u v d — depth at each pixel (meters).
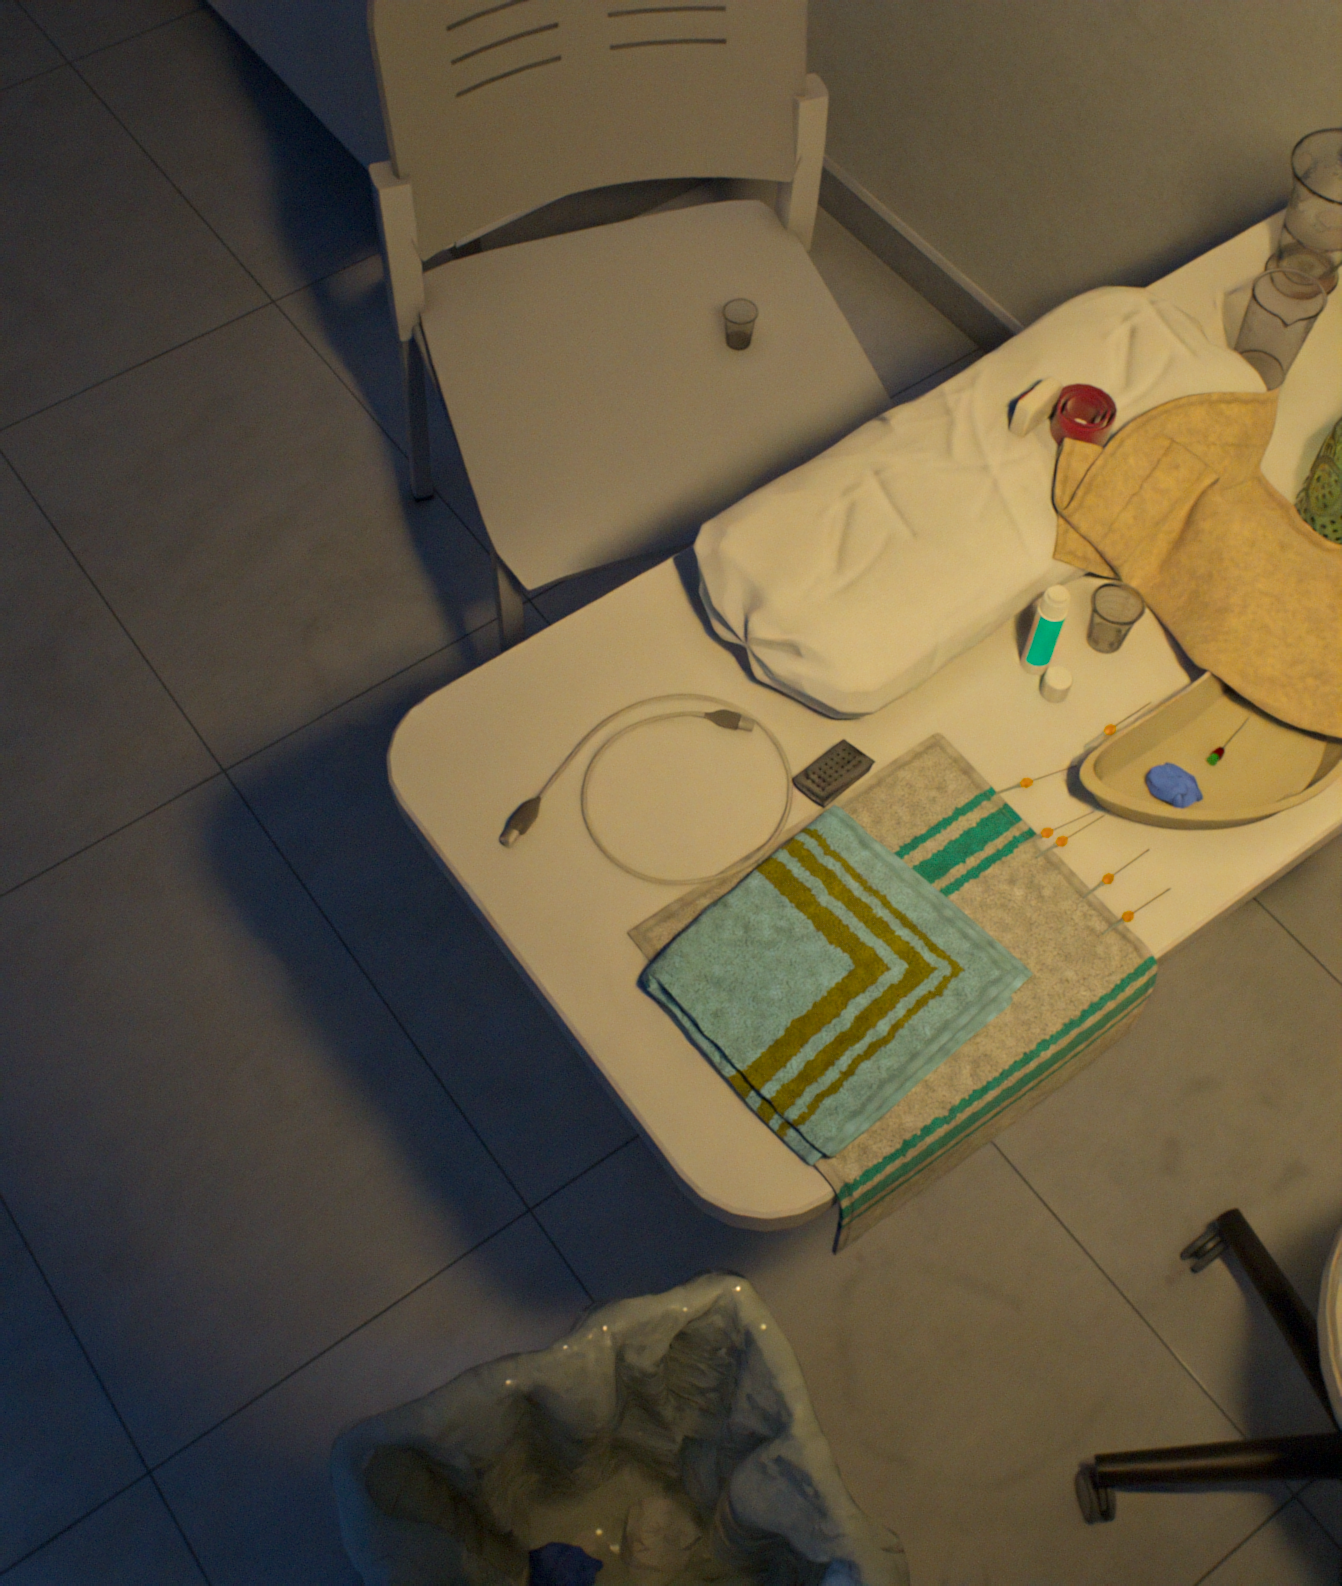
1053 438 1.242
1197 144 1.938
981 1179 1.829
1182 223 2.020
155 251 2.554
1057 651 1.251
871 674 1.158
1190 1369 1.729
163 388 2.412
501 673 1.239
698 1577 1.599
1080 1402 1.712
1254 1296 1.767
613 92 1.789
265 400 2.401
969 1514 1.658
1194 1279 1.776
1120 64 1.973
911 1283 1.772
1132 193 2.062
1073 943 1.124
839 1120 1.044
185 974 1.949
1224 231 1.972
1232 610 1.192
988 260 2.354
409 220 1.756
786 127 1.823
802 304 1.876
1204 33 1.850
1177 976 1.952
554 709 1.223
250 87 2.749
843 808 1.177
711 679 1.237
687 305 1.875
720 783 1.192
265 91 2.744
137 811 2.059
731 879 1.148
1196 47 1.869
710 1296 1.305
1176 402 1.241
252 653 2.179
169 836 2.041
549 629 1.259
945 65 2.223
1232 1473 1.567
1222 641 1.186
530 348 1.839
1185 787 1.167
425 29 1.647
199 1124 1.858
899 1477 1.675
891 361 2.444
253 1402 1.709
